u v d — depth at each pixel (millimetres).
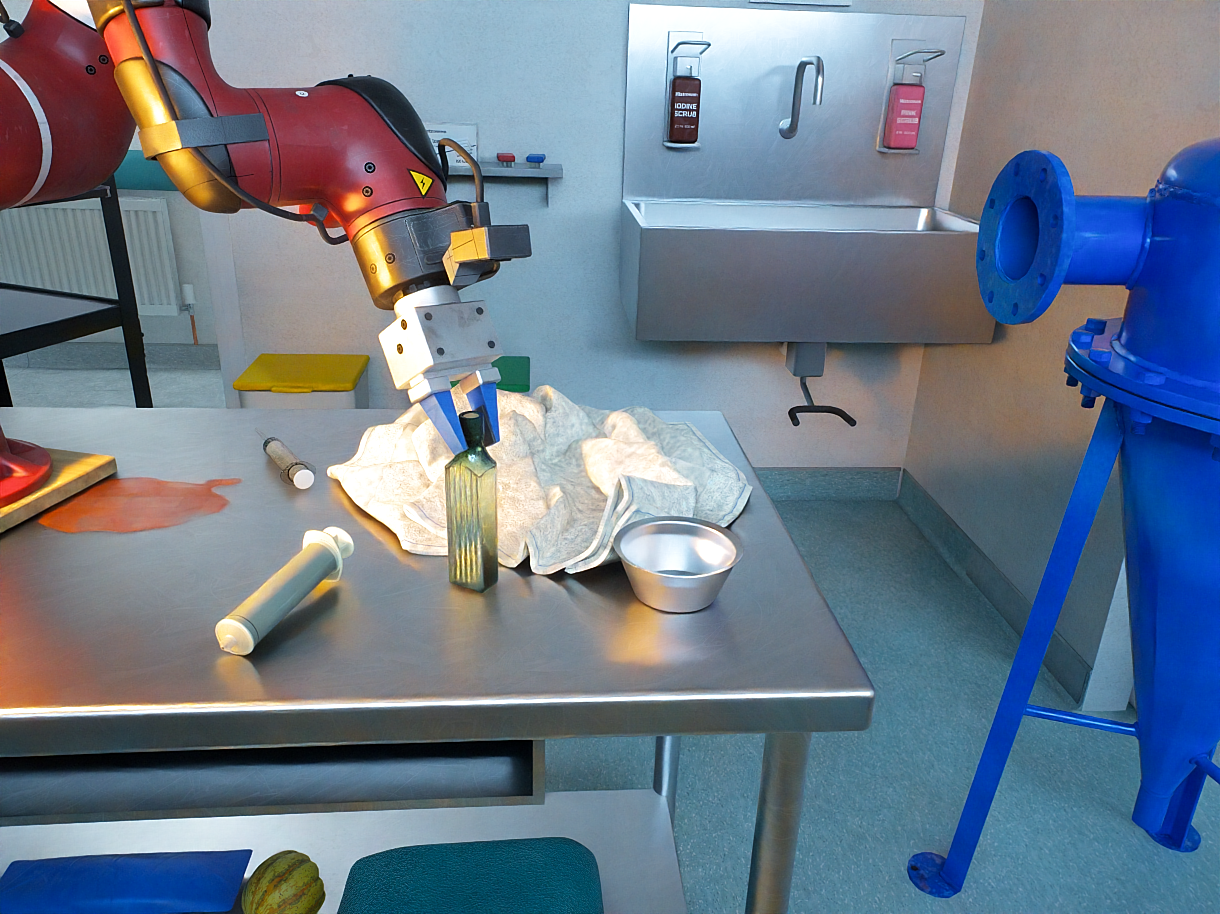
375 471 928
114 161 922
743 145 2569
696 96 2430
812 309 2269
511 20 2420
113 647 689
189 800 768
